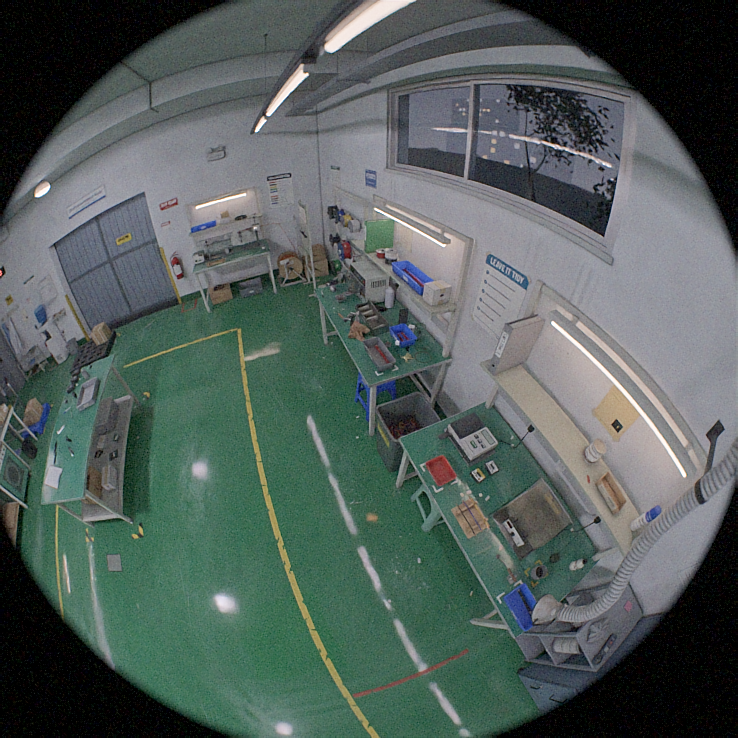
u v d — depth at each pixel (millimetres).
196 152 2979
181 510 2032
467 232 1660
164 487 2170
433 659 1211
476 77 924
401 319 2542
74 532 1510
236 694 854
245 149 3309
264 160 3570
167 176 3011
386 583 1711
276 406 2925
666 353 660
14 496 1171
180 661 959
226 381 3180
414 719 768
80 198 2277
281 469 2412
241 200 3889
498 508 1379
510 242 1360
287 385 3137
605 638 522
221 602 1496
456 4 428
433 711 813
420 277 2154
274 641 1318
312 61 478
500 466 1570
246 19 530
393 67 1025
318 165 3971
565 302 1080
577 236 943
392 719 786
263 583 1671
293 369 3316
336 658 1252
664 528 395
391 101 1739
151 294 4413
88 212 2549
